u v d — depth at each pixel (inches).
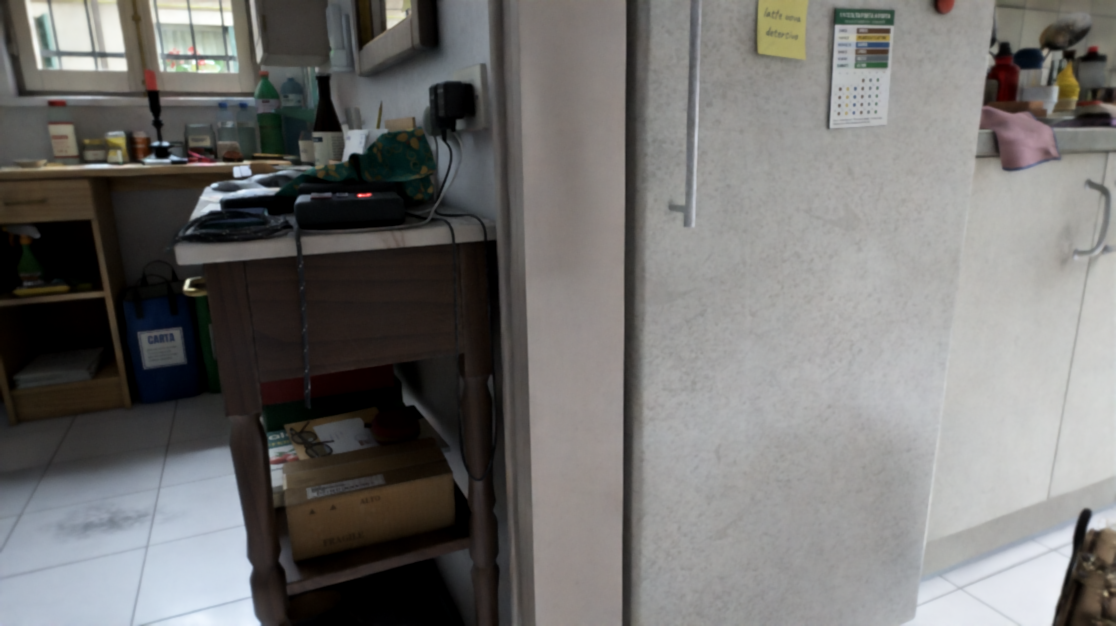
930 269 42.12
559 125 30.09
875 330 41.26
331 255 31.28
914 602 49.08
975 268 46.79
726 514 39.44
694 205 31.89
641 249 33.32
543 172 30.26
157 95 92.62
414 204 43.04
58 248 99.11
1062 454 56.51
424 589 56.25
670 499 37.43
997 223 46.72
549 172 30.37
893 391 43.16
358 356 32.80
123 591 56.82
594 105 30.57
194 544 63.25
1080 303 52.87
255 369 30.98
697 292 35.16
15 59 96.08
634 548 37.42
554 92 29.67
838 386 40.99
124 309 94.26
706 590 40.11
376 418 45.66
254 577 33.40
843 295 39.52
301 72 99.72
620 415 34.83
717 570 40.12
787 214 36.50
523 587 36.58
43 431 88.33
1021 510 60.50
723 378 37.13
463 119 36.87
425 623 49.72
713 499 38.76
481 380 35.83
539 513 34.08
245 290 30.09
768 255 36.57
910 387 43.76
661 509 37.32
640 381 34.98
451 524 39.17
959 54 39.18
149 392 96.62
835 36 35.16
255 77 108.74
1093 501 65.39
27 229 89.04
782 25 33.68
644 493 36.58
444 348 34.52
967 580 56.61
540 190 30.38
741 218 35.29
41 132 95.90
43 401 91.67
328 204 31.65
